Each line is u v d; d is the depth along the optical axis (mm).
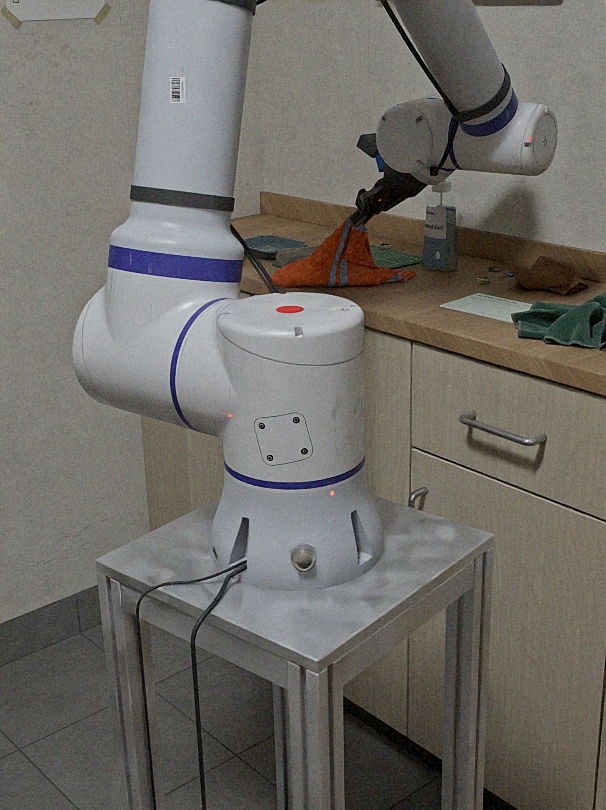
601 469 1494
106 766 2072
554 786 1721
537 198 1956
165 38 1200
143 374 1226
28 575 2384
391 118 1593
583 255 1892
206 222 1236
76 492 2411
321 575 1174
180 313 1219
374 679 2011
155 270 1216
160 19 1202
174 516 2425
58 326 2275
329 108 2304
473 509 1703
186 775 2043
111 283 1253
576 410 1501
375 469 1859
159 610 1202
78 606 2486
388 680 1980
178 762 2078
